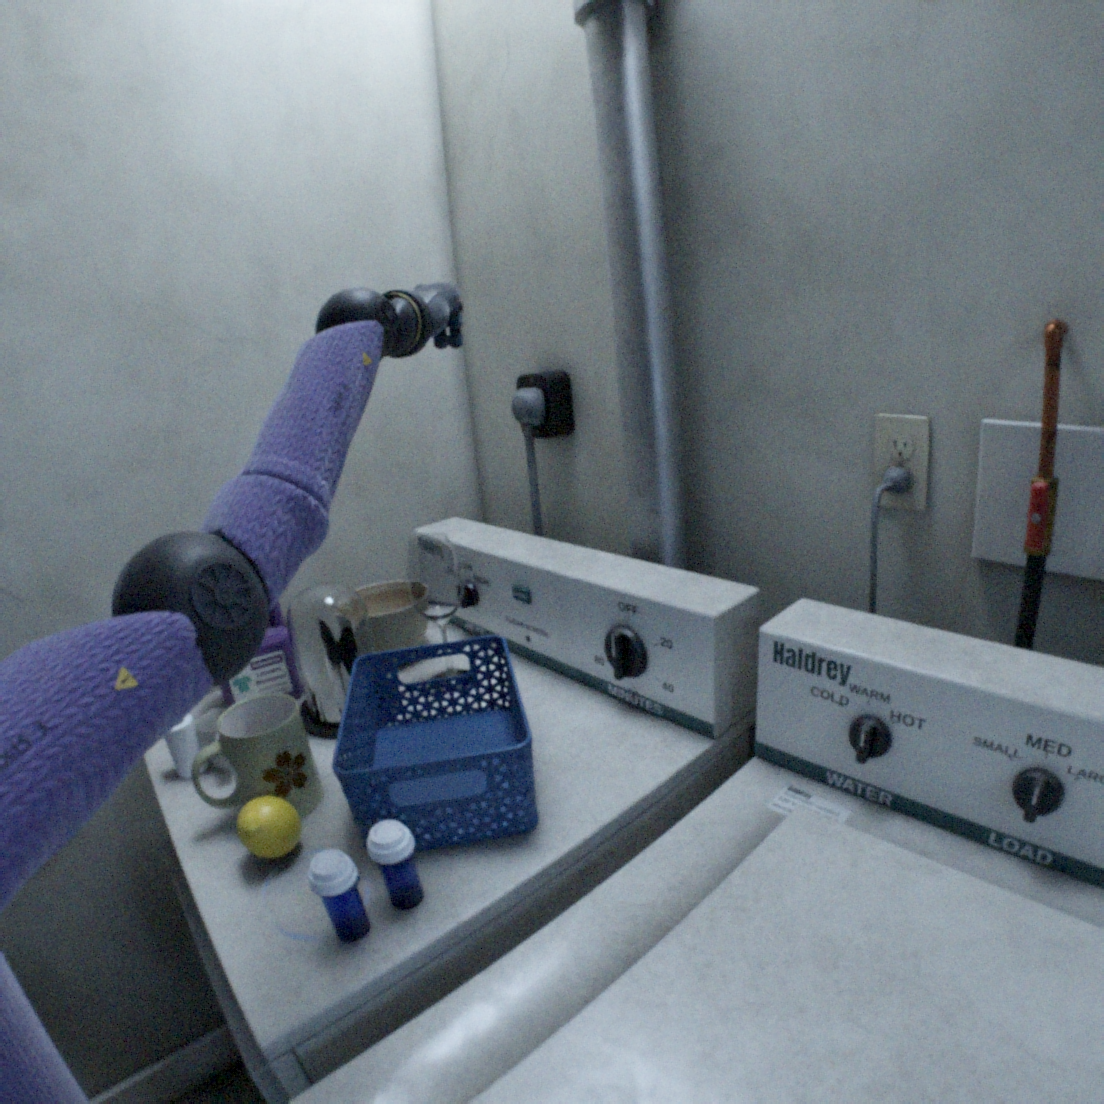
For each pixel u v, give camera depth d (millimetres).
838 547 823
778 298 788
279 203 1009
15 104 698
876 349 712
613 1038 386
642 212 801
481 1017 428
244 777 642
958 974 388
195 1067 1071
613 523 1134
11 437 789
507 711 867
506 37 990
